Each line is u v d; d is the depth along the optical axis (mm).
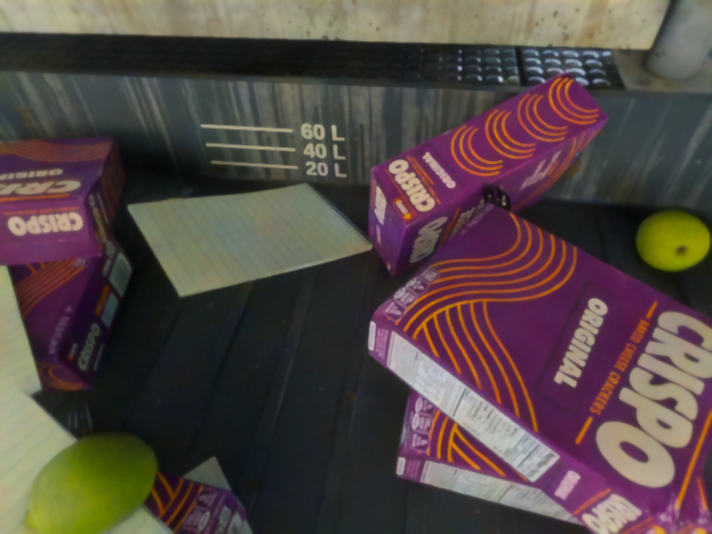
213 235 480
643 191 571
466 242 353
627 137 526
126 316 494
